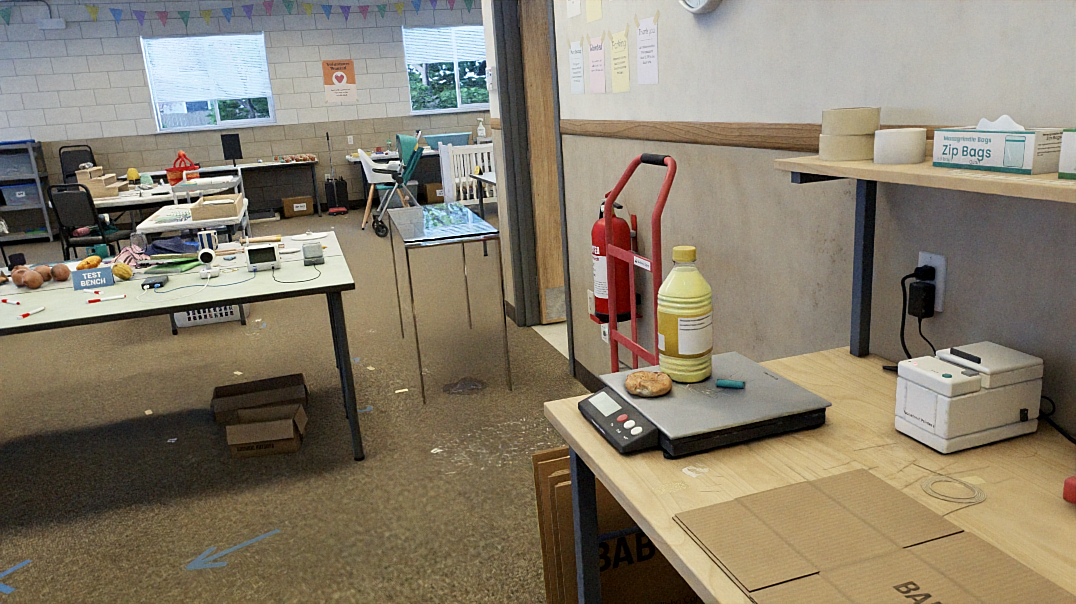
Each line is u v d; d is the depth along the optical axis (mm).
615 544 1849
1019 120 1311
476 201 9290
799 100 1864
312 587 2287
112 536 2647
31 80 9621
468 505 2692
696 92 2325
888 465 1219
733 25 2087
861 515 1071
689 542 1049
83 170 6919
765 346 2161
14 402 4029
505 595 2190
